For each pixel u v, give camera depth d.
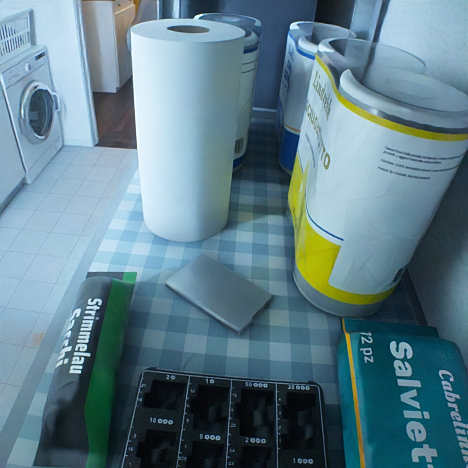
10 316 1.747
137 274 0.406
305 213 0.372
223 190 0.430
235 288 0.389
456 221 0.374
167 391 0.301
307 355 0.344
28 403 0.287
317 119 0.359
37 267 2.007
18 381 1.500
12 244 2.126
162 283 0.399
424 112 0.233
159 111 0.345
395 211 0.283
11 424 0.272
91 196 2.534
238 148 0.549
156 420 0.269
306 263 0.372
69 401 0.242
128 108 3.702
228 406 0.282
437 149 0.245
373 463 0.228
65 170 2.764
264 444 0.261
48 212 2.373
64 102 2.810
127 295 0.339
